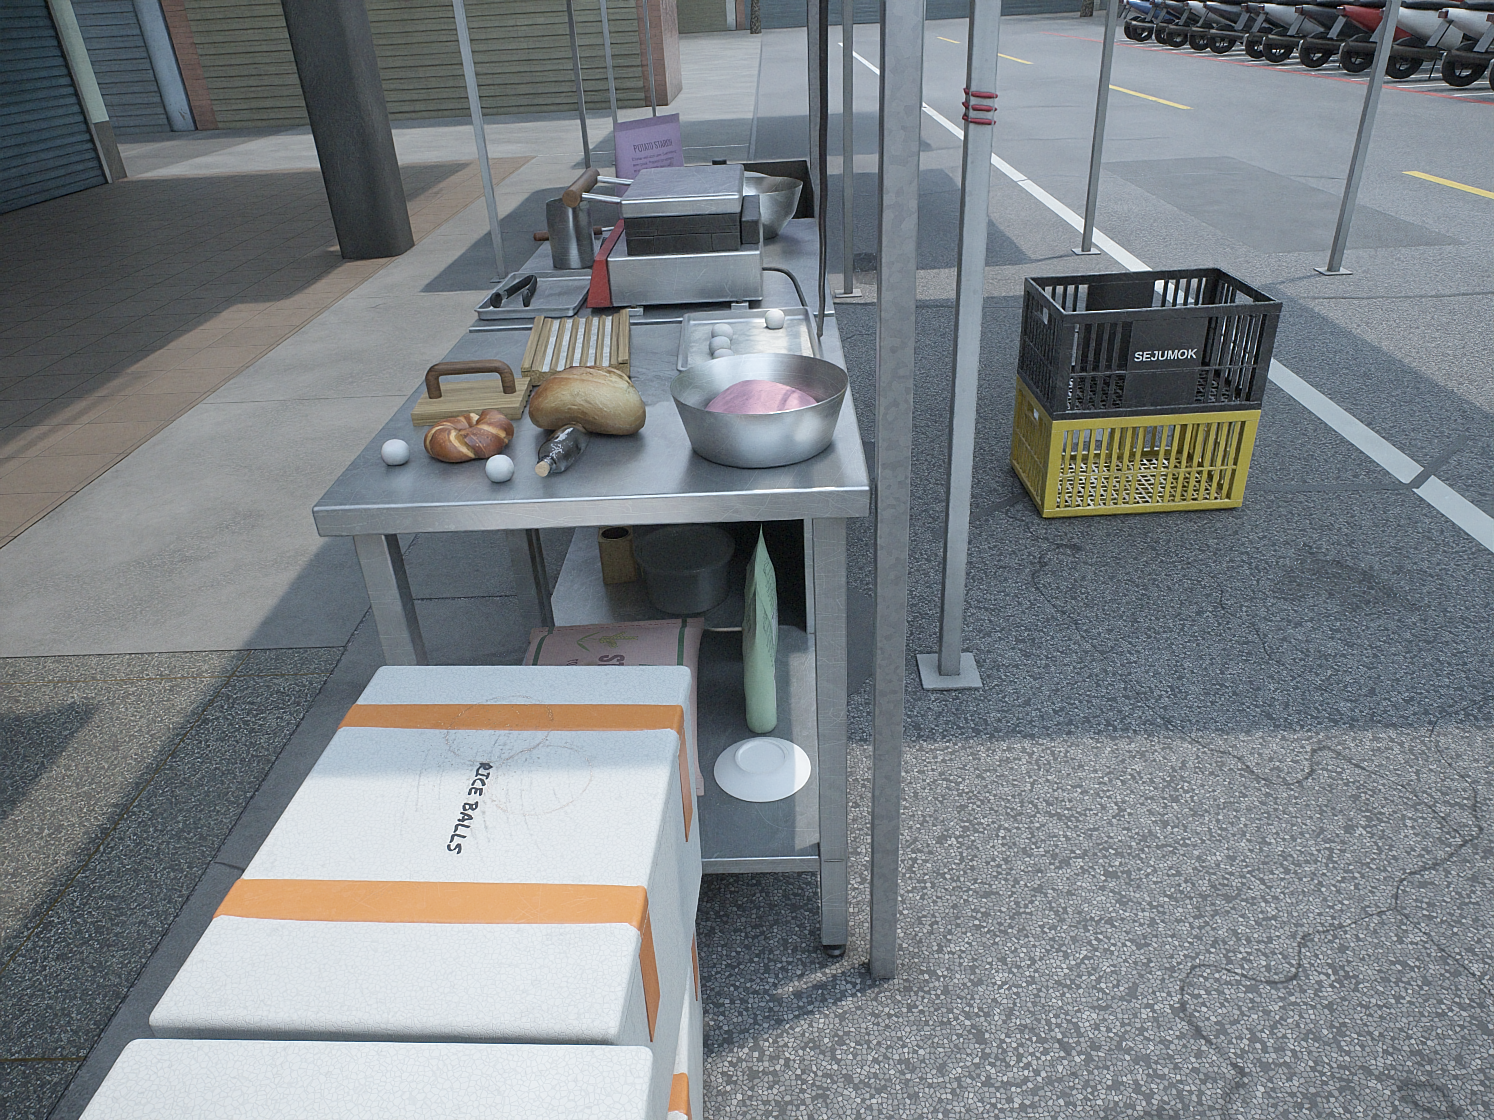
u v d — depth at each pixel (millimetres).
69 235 7105
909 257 976
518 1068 699
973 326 1741
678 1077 1032
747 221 1726
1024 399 2826
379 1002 775
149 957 1578
